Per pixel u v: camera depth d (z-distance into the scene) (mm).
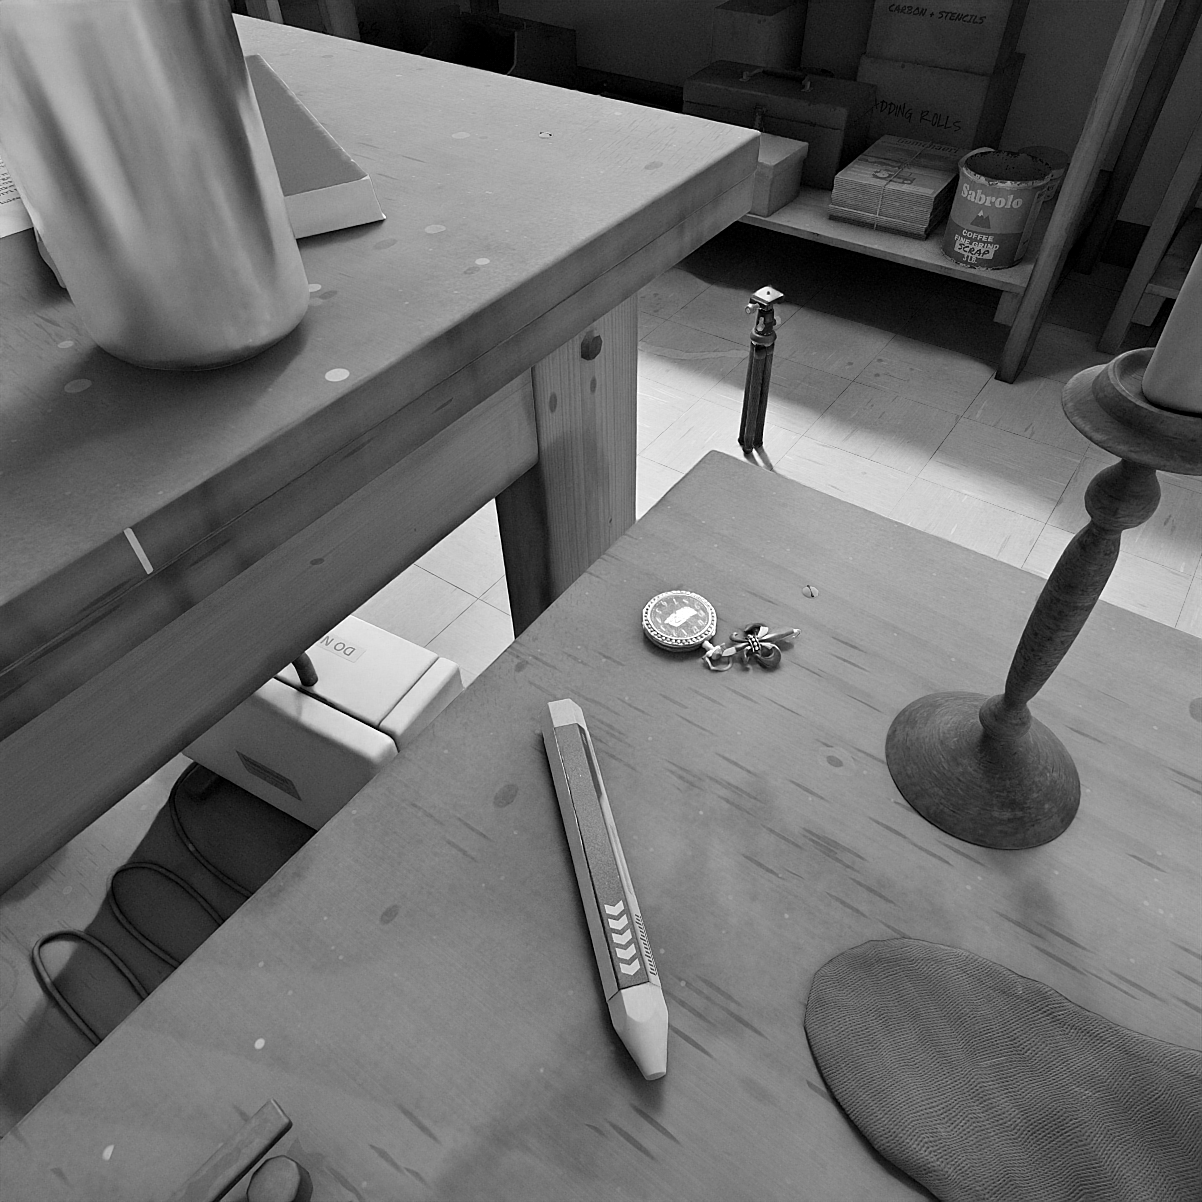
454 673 737
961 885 257
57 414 253
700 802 276
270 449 247
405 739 702
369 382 267
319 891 258
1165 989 236
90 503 226
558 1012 234
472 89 451
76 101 206
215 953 246
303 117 378
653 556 355
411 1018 233
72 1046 758
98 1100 221
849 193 1831
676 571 349
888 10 1895
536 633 327
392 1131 215
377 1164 211
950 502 1545
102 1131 217
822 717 299
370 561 364
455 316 290
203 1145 214
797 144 1890
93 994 787
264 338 263
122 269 235
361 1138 214
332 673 734
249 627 323
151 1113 219
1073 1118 210
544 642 324
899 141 1952
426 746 293
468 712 302
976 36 1844
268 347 268
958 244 1716
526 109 429
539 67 2348
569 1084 222
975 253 1702
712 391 1798
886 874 259
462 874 261
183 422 250
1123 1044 224
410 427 292
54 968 804
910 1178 207
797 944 245
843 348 1905
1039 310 1681
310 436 257
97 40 200
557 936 248
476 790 281
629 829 270
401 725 697
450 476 384
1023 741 274
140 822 905
